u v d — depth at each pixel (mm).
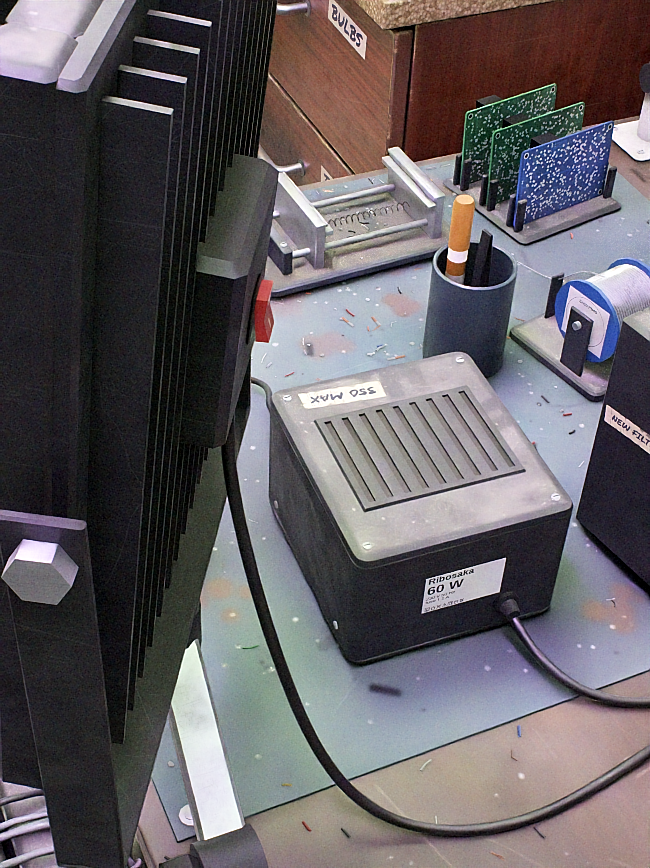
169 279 403
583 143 1125
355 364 1006
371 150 1323
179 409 504
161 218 367
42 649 448
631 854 721
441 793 744
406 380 845
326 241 1099
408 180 1107
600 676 804
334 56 1348
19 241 355
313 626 823
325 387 837
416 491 771
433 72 1253
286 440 814
